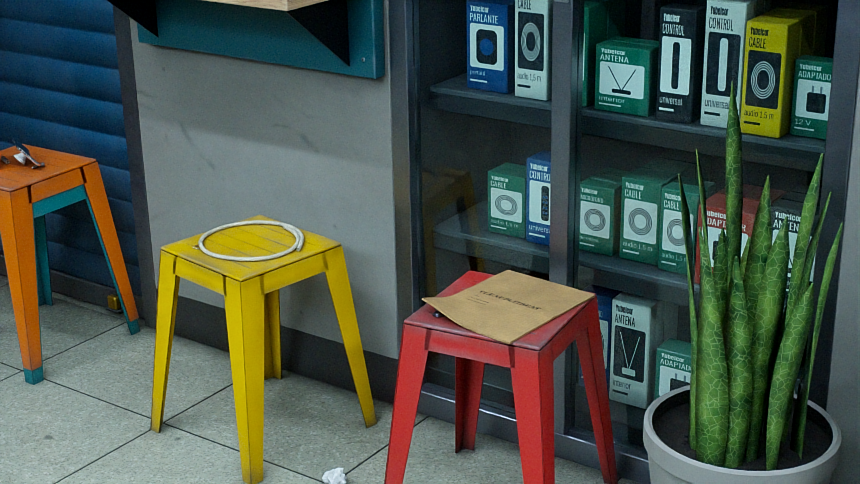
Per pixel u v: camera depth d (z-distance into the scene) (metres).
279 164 3.148
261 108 3.126
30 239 3.255
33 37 3.554
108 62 3.417
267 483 2.855
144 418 3.136
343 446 2.997
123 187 3.526
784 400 2.238
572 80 2.627
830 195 2.259
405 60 2.841
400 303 3.061
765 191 2.290
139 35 3.231
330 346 3.235
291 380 3.307
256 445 2.839
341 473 2.819
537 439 2.460
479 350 2.474
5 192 3.203
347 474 2.884
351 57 2.872
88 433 3.074
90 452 2.992
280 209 3.191
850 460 2.522
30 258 3.260
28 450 3.005
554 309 2.560
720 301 2.352
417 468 2.902
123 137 3.486
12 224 3.215
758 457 2.341
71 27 3.471
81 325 3.639
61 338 3.562
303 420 3.113
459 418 2.920
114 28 3.365
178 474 2.896
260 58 3.025
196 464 2.934
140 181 3.454
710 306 2.168
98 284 3.730
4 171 3.324
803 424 2.312
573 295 2.622
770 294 2.202
